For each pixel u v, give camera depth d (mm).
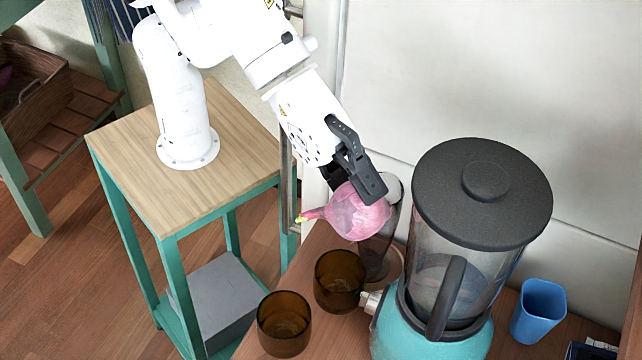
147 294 1742
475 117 811
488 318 832
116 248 2102
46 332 1902
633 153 739
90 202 2221
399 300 805
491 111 792
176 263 1219
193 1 1055
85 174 2301
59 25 2207
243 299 1715
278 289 999
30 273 2030
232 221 1783
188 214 1163
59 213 2186
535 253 941
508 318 977
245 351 931
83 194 2242
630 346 518
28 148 2027
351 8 778
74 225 2156
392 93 847
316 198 1098
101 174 1343
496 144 685
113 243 2114
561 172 809
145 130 1295
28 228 2142
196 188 1202
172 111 1128
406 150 912
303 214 747
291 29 708
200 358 1548
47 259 2066
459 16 717
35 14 2227
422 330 783
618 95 695
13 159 1847
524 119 777
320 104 688
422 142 886
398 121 878
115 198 1417
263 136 1294
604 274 905
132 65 2178
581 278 934
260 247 2122
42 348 1868
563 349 946
